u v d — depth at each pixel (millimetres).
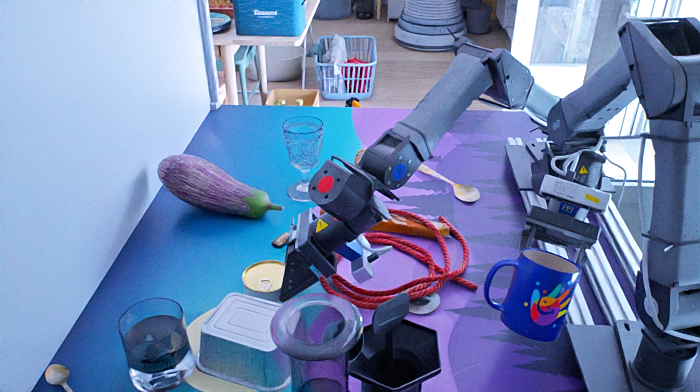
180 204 1188
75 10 883
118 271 1012
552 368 832
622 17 1824
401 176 887
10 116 738
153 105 1190
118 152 1040
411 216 1094
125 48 1056
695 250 682
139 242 1081
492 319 913
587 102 808
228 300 861
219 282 987
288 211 1166
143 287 977
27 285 784
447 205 1184
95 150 957
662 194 682
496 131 1466
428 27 4672
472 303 944
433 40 4687
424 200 1200
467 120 1519
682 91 625
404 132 879
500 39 5006
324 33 5153
